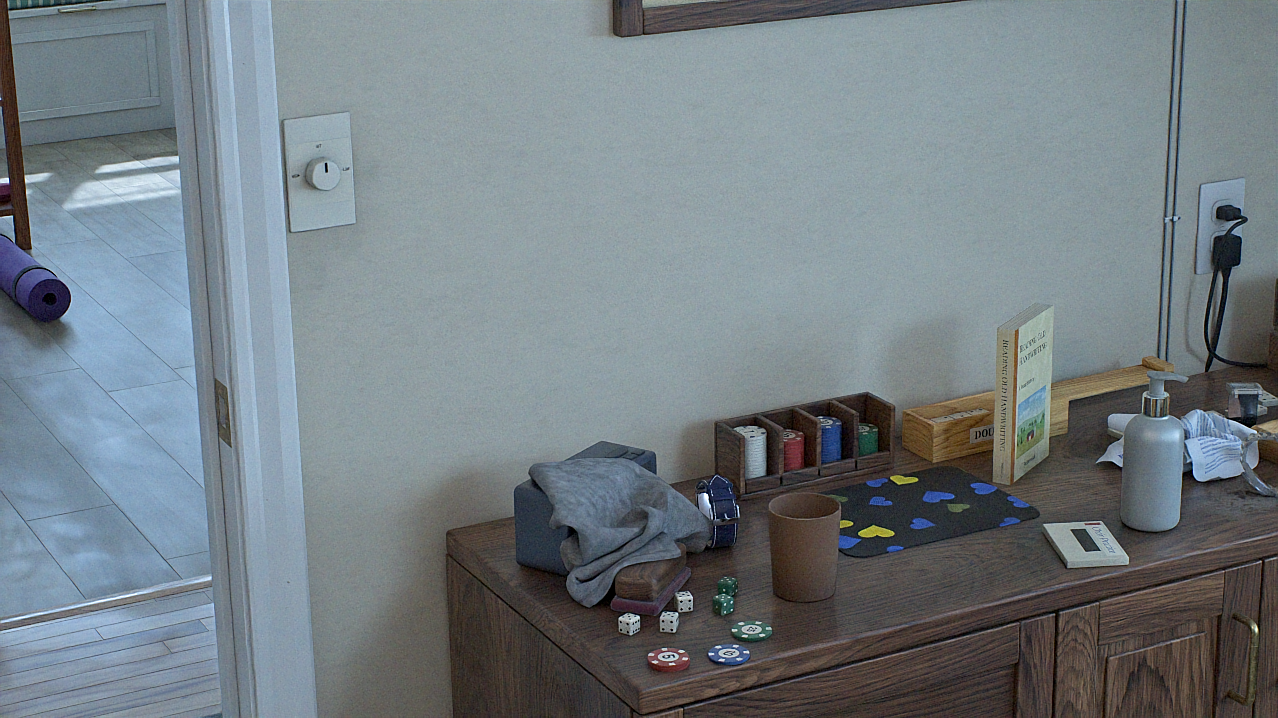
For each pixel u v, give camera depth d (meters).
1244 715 2.615
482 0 2.480
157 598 4.439
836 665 2.344
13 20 7.751
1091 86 2.873
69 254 6.641
